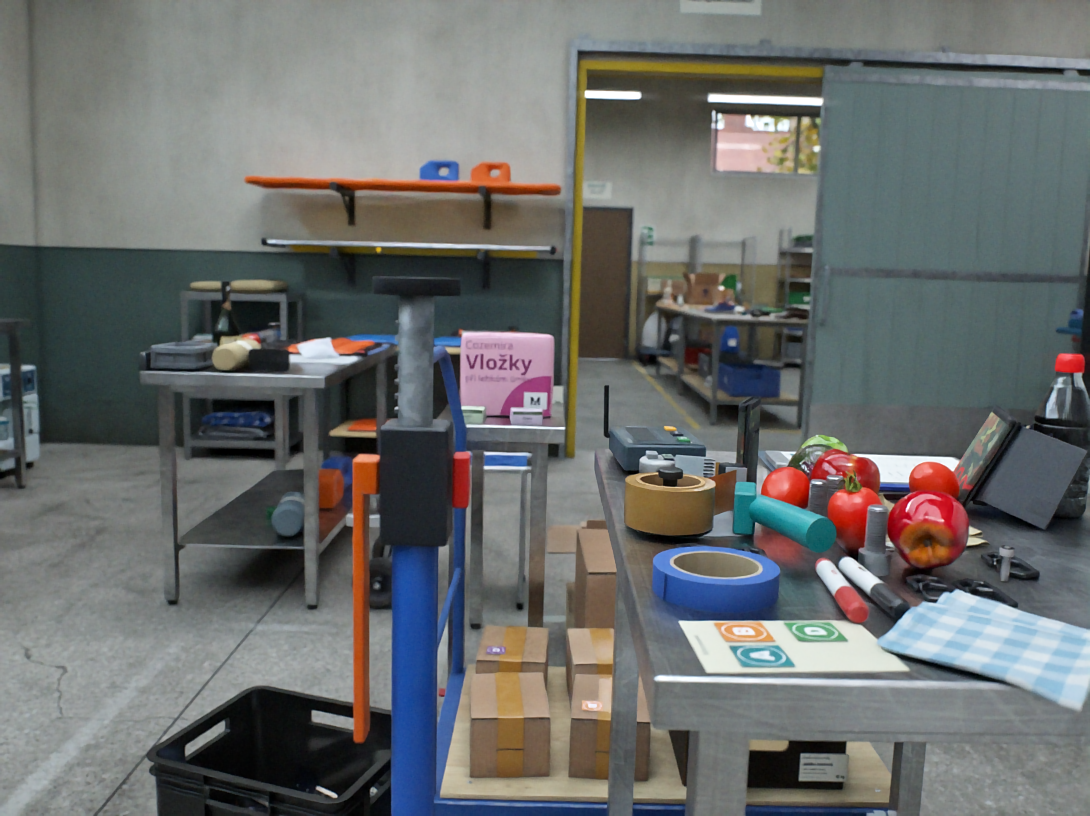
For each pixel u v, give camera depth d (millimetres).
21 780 2059
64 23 5653
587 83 12846
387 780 1947
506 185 5343
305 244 5391
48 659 2703
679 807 1691
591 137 12942
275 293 5656
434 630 806
